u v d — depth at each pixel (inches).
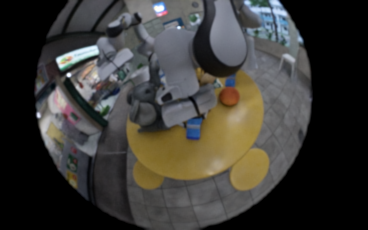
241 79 14.91
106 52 11.15
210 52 3.57
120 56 12.89
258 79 41.94
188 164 8.00
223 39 3.00
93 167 29.67
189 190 16.90
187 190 17.11
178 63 6.87
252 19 6.86
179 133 12.25
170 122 10.14
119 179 24.21
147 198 14.98
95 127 63.29
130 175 27.06
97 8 37.03
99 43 10.95
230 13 2.58
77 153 25.03
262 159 6.98
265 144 15.77
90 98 151.98
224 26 2.81
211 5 2.65
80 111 48.95
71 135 42.79
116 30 10.34
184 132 12.07
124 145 46.03
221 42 3.09
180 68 7.18
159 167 8.67
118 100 114.63
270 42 42.86
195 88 8.20
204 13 3.23
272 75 35.35
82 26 38.90
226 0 2.25
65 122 40.44
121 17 11.91
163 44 6.30
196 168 7.22
